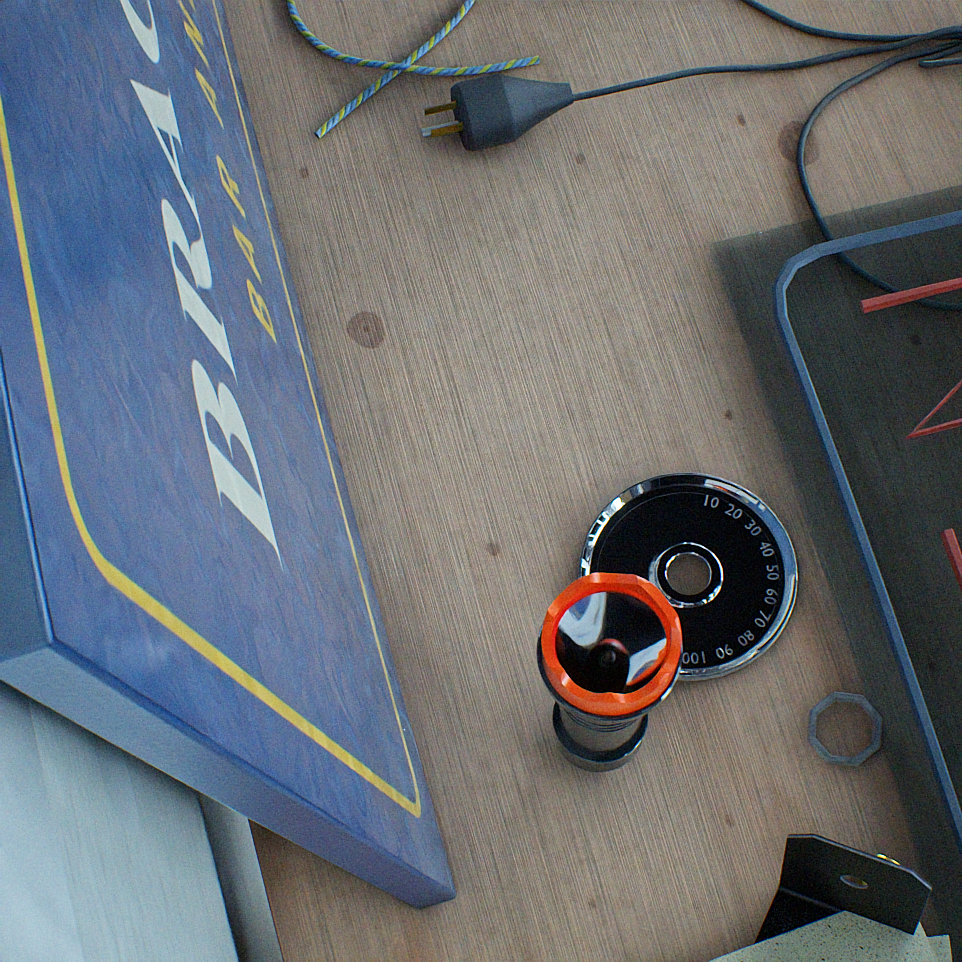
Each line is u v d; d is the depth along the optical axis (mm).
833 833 833
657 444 905
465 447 907
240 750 531
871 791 840
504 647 870
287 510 724
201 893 768
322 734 652
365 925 824
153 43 752
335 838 647
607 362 921
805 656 864
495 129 942
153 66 736
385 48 993
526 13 999
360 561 862
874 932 802
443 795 845
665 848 833
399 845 727
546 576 882
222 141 851
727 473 898
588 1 1001
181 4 856
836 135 966
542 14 998
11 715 477
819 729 851
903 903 776
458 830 839
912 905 774
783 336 907
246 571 617
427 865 774
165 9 807
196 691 505
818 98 975
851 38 985
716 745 850
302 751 611
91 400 494
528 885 829
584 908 824
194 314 666
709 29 992
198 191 750
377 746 751
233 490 637
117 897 563
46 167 521
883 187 954
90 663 423
